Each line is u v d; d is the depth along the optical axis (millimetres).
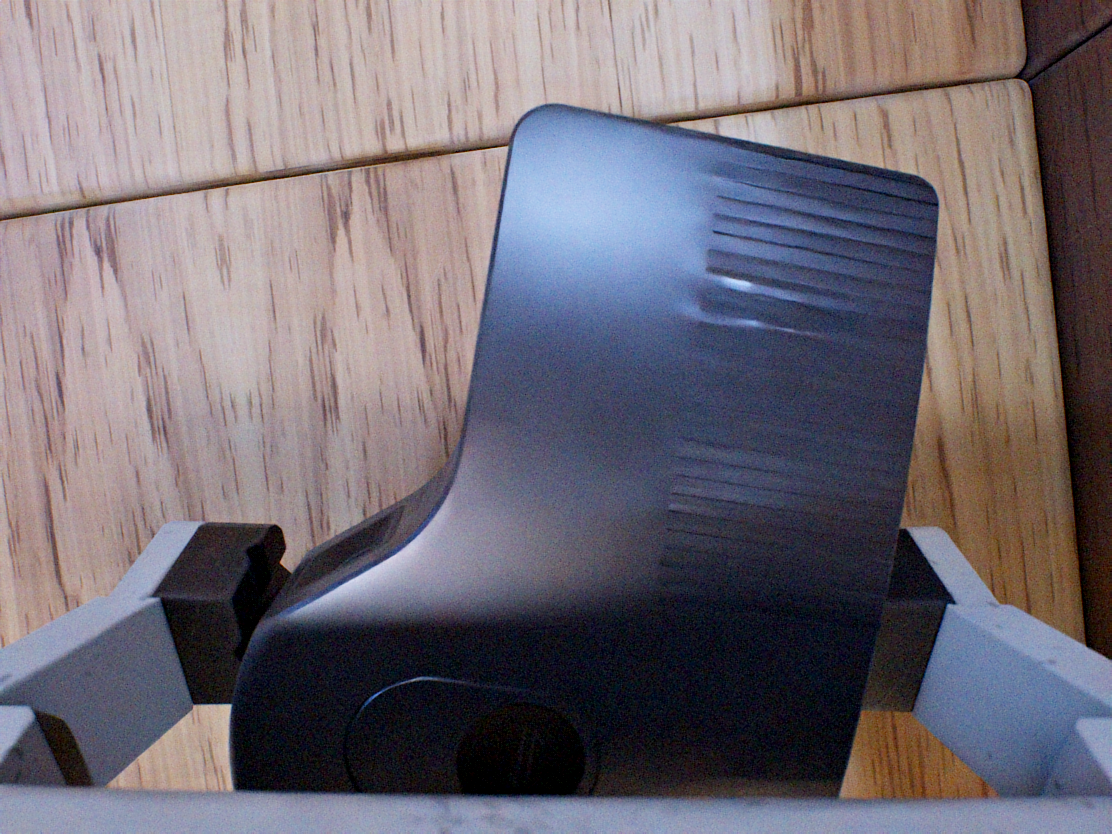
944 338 155
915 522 157
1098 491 149
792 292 83
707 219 83
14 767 68
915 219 86
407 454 163
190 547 96
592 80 158
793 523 83
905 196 86
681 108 157
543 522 81
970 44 153
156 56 163
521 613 81
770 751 85
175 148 164
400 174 161
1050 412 154
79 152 165
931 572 92
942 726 91
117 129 165
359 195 162
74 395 167
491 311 80
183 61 163
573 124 83
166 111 164
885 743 159
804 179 85
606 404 81
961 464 156
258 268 164
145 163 164
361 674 81
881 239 85
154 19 163
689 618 83
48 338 167
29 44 165
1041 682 78
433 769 83
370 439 163
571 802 56
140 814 55
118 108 164
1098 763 67
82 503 168
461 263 161
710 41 156
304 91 162
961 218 154
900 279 85
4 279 168
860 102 155
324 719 82
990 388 155
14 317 168
